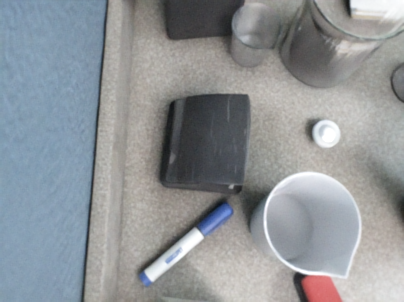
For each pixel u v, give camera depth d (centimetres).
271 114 52.1
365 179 50.9
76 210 34.3
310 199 46.7
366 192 50.4
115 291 44.0
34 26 23.9
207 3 45.7
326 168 50.8
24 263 23.3
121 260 46.1
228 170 42.7
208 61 53.4
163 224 47.5
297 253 47.6
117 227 44.3
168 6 45.7
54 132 28.0
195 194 48.7
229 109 44.6
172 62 52.9
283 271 47.2
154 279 44.6
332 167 50.9
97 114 41.5
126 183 48.4
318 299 42.2
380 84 54.5
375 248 48.7
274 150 50.9
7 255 21.0
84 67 35.8
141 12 54.5
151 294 45.4
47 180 26.8
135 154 49.4
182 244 45.4
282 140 51.3
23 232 23.0
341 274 36.4
